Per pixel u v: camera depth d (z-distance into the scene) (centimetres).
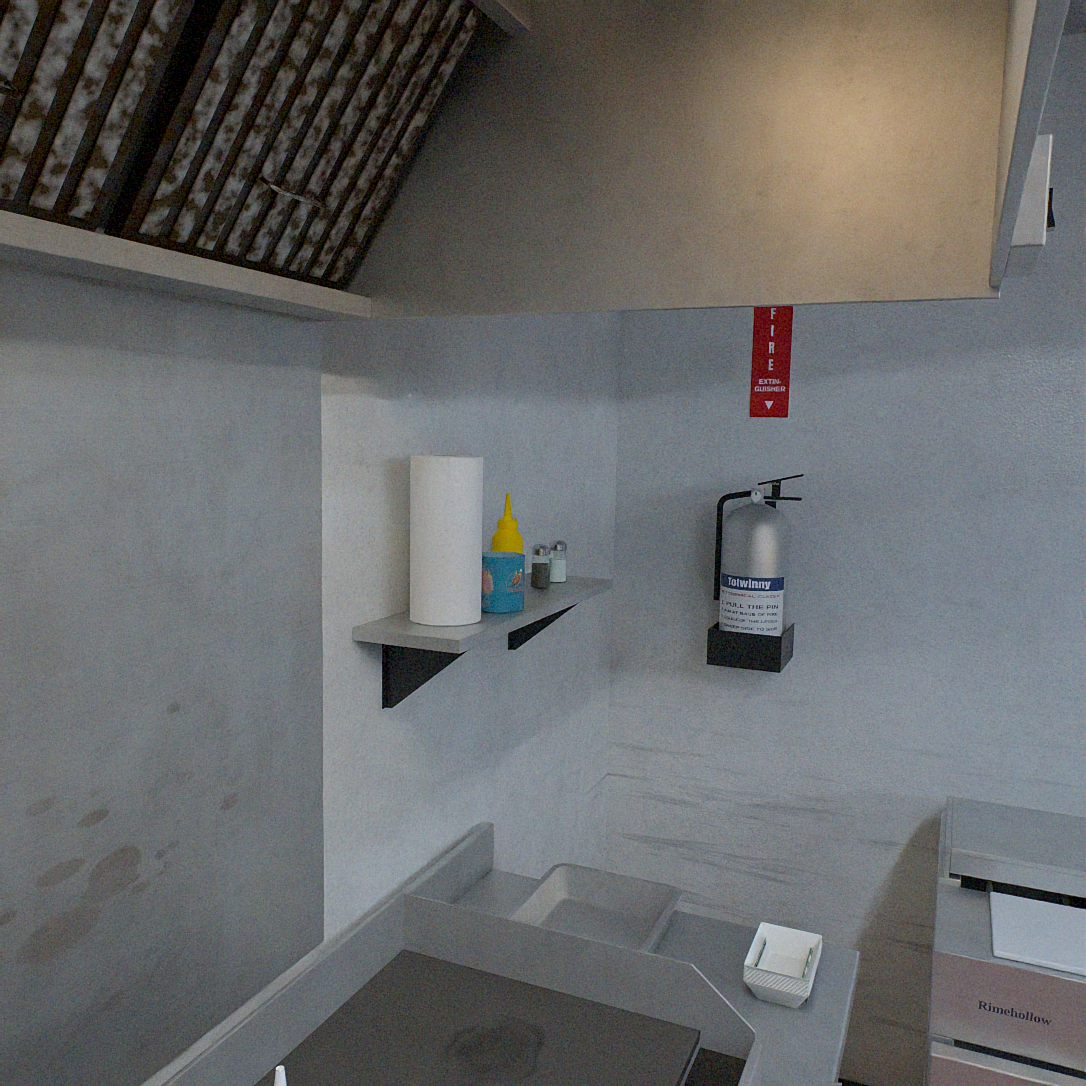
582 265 124.2
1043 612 229.2
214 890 129.2
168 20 88.1
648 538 267.5
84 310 104.6
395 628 154.9
